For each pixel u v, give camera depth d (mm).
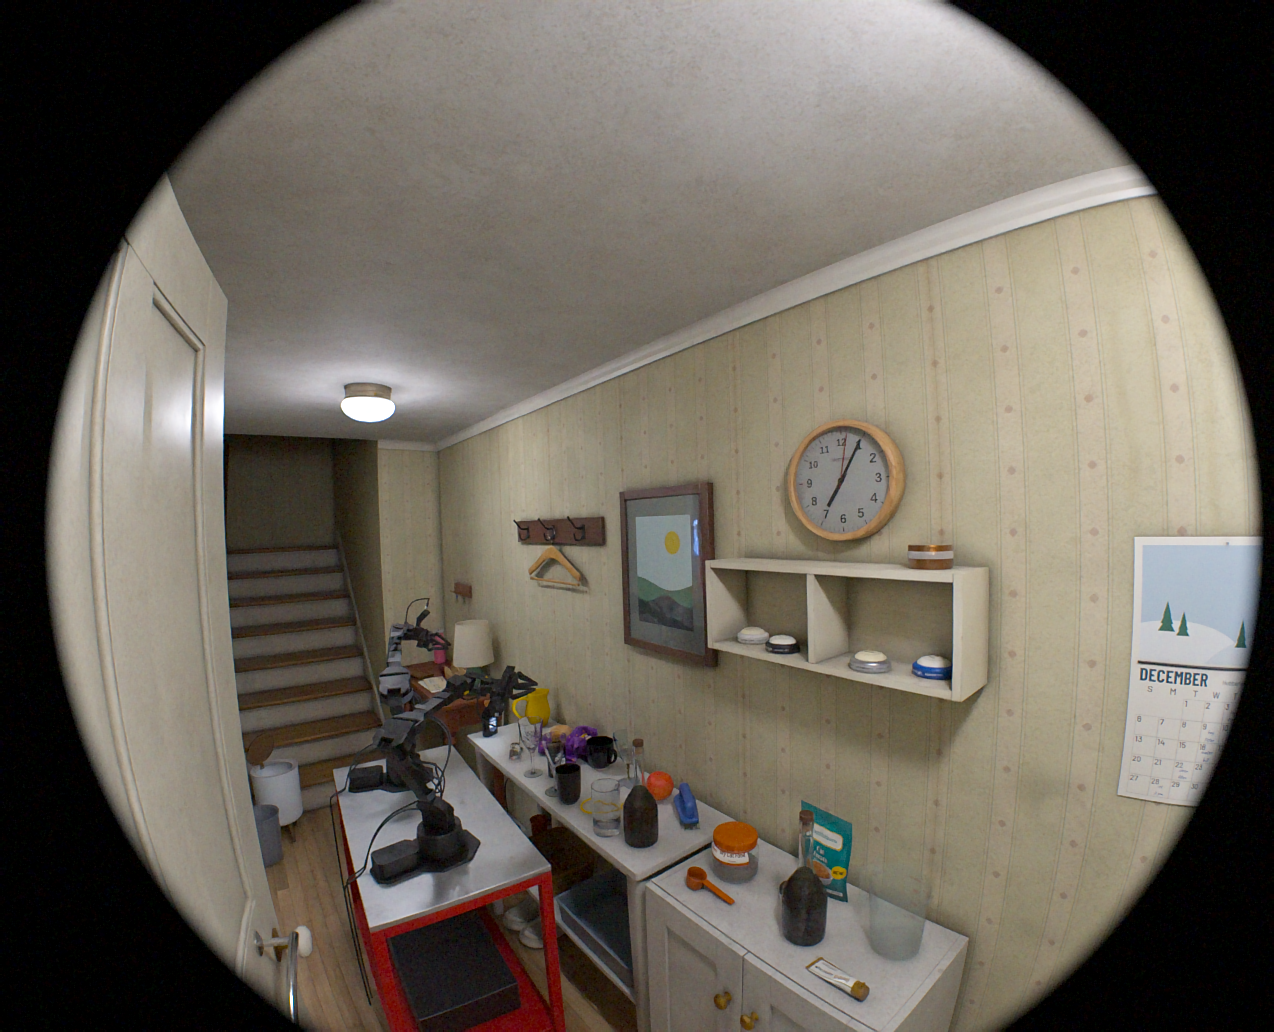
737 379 1378
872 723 1115
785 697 1295
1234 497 623
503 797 2601
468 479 2935
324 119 607
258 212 792
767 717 1342
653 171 793
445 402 2274
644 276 1167
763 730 1353
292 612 3832
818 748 1224
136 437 460
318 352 1526
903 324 1028
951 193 832
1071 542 817
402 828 1527
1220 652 638
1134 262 706
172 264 519
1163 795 690
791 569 1101
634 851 1285
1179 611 690
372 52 508
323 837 2570
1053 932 807
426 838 1356
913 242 974
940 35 496
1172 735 689
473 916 1729
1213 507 651
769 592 1316
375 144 677
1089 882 770
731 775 1446
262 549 4077
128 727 400
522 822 2574
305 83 532
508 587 2564
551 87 606
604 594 1907
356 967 1700
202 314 655
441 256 1025
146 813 400
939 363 978
